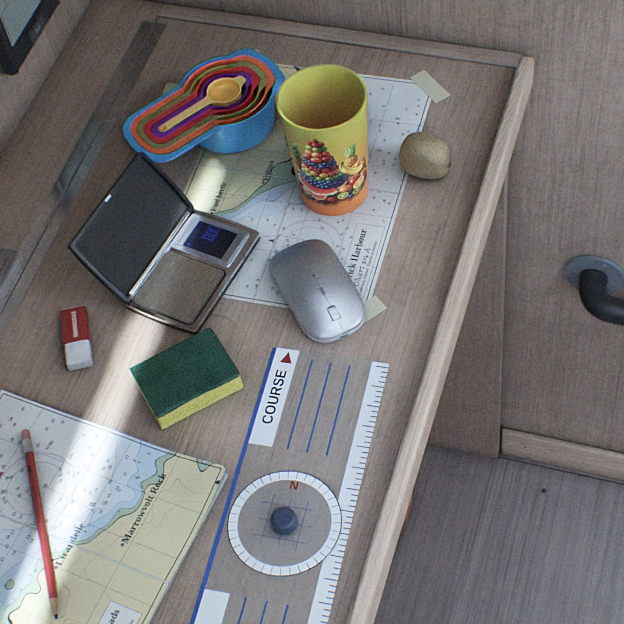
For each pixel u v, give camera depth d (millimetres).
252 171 1244
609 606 1827
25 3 1246
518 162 1439
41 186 1259
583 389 1781
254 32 1357
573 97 1332
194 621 981
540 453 1944
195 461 1053
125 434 1078
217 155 1260
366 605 958
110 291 1147
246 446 1065
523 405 1864
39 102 1327
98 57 1358
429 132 1251
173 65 1340
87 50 1366
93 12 1400
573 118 1357
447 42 1322
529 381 1806
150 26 1377
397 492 1009
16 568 1017
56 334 1154
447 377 1825
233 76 1255
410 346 1110
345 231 1190
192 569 1009
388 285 1150
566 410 1840
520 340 1729
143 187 1176
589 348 1696
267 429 1073
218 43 1352
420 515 1937
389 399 1081
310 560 999
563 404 1829
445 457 1989
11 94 1286
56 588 1004
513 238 1554
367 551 1004
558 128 1376
